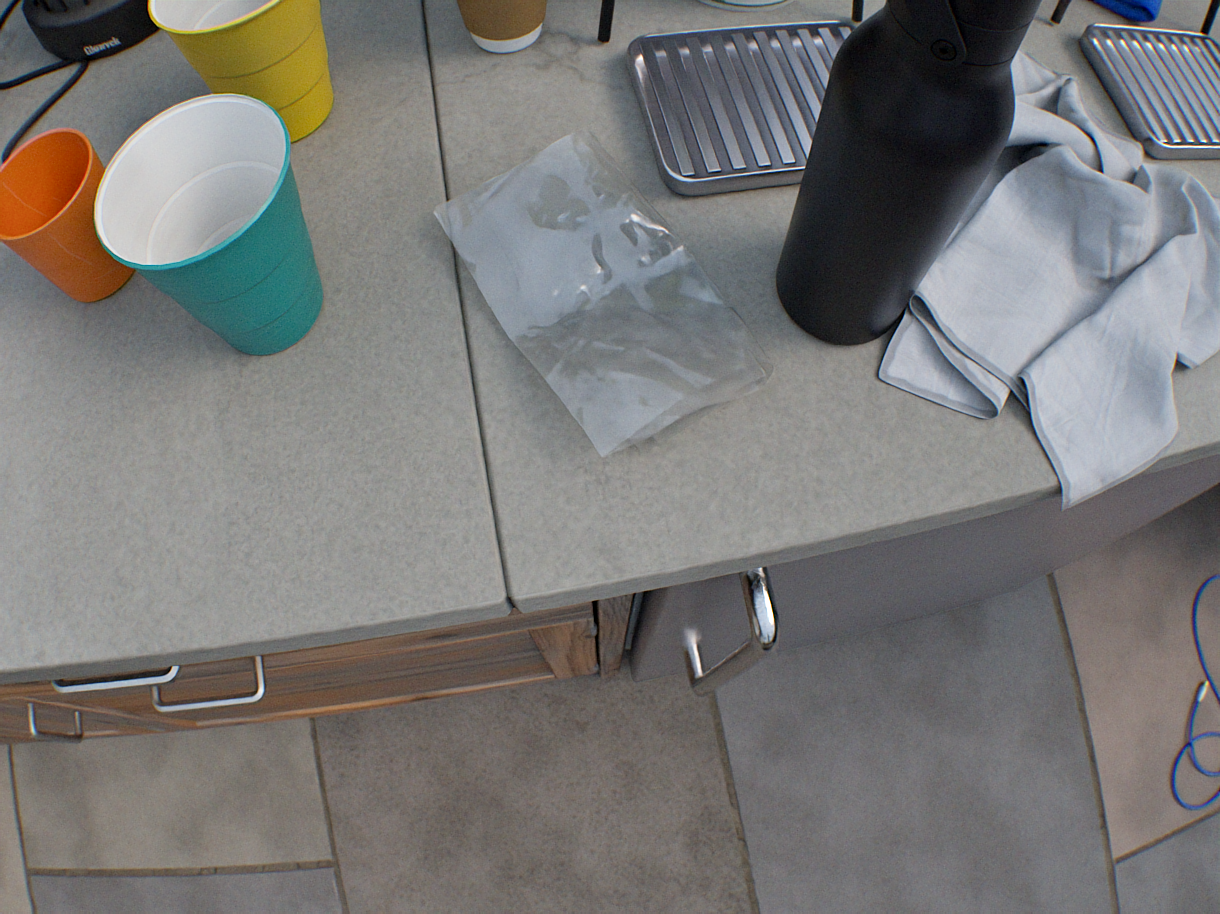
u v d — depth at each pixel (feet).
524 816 3.970
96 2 1.587
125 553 1.331
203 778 4.022
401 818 3.967
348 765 4.054
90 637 1.283
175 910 3.775
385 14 1.717
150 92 1.674
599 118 1.598
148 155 1.180
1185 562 4.288
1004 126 0.918
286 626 1.291
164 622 1.292
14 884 3.766
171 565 1.324
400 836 3.937
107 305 1.490
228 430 1.400
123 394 1.427
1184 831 3.767
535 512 1.346
